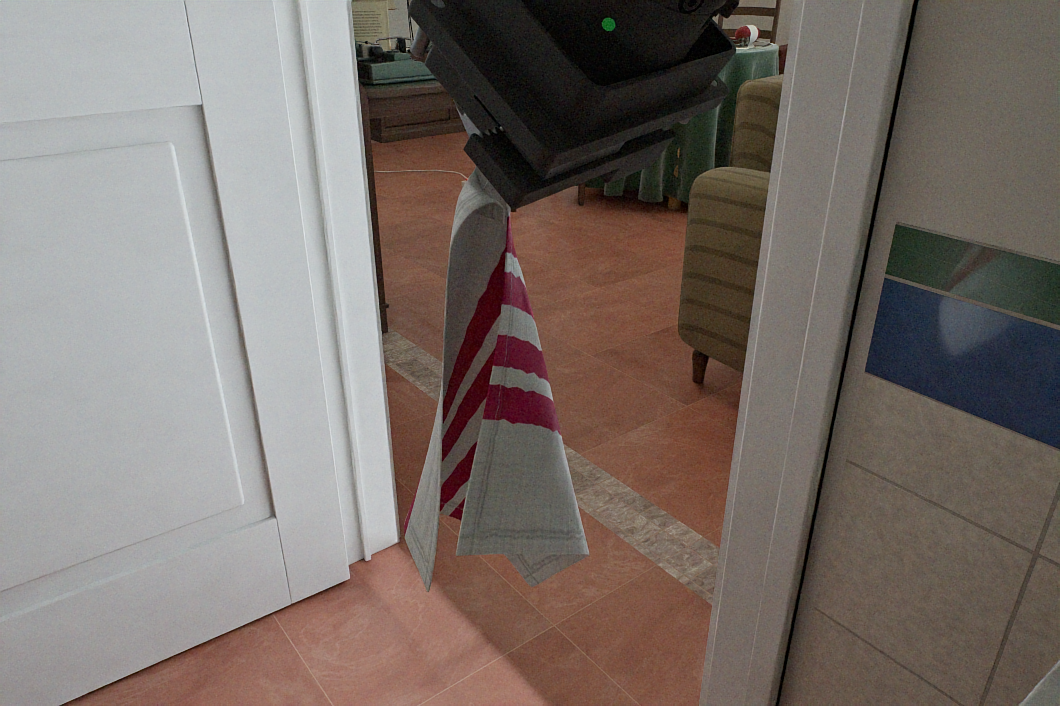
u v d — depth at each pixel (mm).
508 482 338
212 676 1361
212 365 1243
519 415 340
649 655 1398
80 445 1170
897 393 520
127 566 1291
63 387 1126
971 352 474
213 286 1206
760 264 579
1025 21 406
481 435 321
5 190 1001
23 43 955
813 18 485
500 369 325
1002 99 425
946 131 452
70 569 1237
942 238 469
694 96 284
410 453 1976
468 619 1476
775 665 662
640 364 2408
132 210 1095
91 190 1057
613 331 2623
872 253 509
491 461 329
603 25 234
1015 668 507
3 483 1126
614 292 2933
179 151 1109
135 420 1204
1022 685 506
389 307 2814
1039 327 440
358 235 1359
